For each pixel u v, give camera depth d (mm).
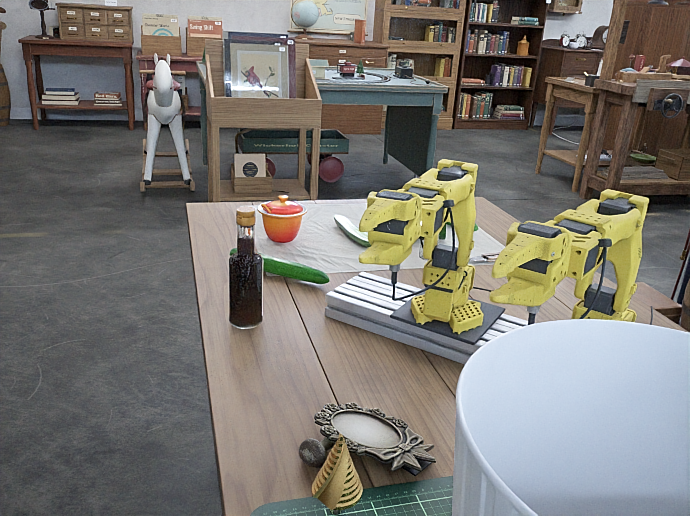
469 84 6780
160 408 2026
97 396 2064
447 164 831
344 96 4022
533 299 548
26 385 2096
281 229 1314
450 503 668
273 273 1178
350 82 4100
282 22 6308
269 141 4420
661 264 3490
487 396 434
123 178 4386
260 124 3475
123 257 3123
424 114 4390
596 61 6740
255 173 3824
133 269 2999
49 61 5896
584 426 486
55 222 3513
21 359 2236
